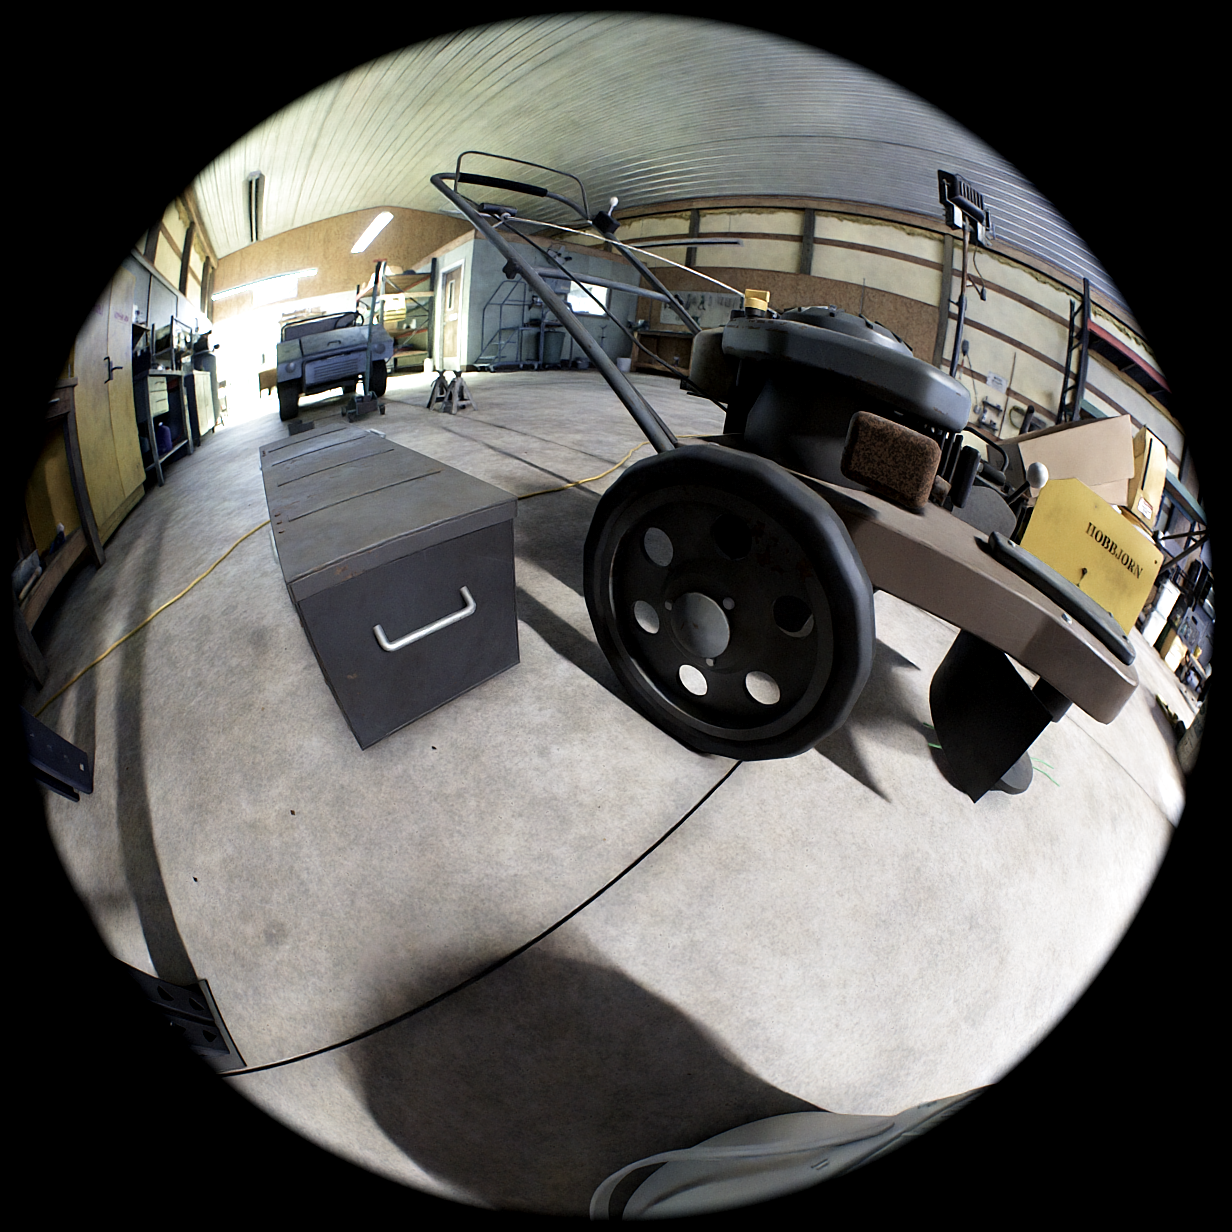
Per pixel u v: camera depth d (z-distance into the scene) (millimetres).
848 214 3493
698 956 297
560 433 1859
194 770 335
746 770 486
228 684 473
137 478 1146
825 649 330
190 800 299
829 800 447
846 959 273
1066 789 386
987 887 296
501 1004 242
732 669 431
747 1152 63
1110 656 208
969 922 265
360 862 330
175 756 336
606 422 2184
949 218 640
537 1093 167
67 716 239
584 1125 140
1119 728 482
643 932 318
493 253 4667
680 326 6724
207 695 442
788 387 424
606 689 584
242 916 221
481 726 508
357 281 6196
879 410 387
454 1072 170
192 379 2139
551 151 3688
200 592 651
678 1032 229
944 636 778
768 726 407
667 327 6930
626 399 480
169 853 225
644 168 4087
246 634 572
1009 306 2434
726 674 448
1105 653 212
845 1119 81
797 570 323
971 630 337
